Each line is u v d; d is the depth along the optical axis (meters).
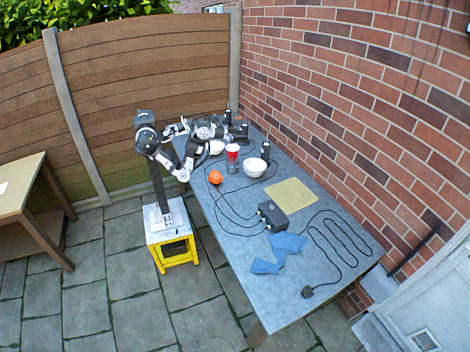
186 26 1.496
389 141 0.809
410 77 0.629
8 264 1.424
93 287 1.440
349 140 1.029
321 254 0.901
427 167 0.660
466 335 0.565
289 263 0.873
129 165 2.034
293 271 0.842
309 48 1.081
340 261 0.865
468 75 0.411
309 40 1.058
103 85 1.496
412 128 0.688
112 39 1.321
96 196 2.051
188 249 1.635
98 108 1.583
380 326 1.179
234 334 1.253
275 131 1.662
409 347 0.930
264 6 1.289
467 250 0.629
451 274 0.718
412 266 0.775
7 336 0.918
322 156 1.253
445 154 0.575
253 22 1.474
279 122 1.579
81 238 1.801
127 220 2.018
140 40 1.419
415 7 0.486
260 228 1.026
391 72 0.700
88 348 1.059
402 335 1.004
